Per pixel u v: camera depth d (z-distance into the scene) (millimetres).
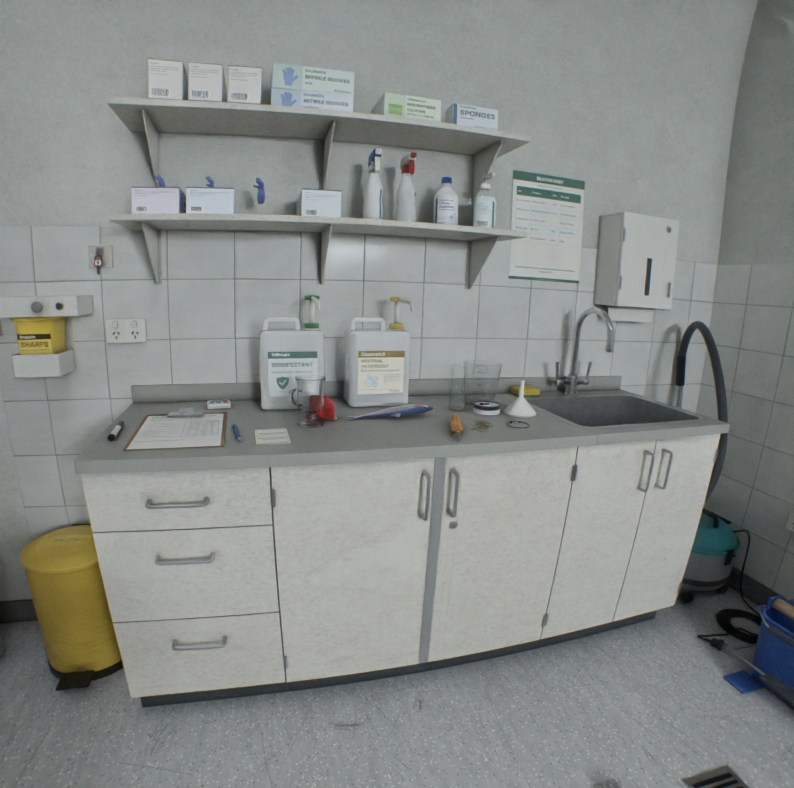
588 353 1863
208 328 1495
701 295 1947
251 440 1153
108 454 1007
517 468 1261
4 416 1391
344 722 1246
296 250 1504
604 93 1618
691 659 1469
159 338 1464
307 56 1356
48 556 1251
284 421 1327
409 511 1212
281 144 1409
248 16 1286
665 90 1675
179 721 1210
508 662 1499
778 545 1681
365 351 1460
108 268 1374
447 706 1312
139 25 1225
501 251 1672
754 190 1726
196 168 1366
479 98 1517
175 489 1052
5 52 1167
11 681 1300
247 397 1561
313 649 1250
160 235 1385
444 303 1667
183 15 1245
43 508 1489
